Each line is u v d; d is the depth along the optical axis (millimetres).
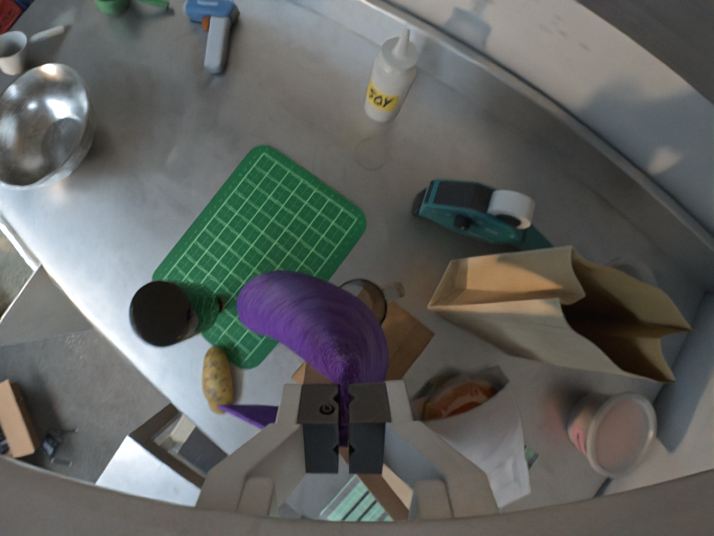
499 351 440
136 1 764
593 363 216
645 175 354
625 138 356
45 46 805
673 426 290
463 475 50
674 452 265
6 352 1648
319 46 627
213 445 1031
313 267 542
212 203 606
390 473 69
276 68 638
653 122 303
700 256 321
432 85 558
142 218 634
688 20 64
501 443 370
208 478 64
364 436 73
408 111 560
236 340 544
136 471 592
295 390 89
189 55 691
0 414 1373
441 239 503
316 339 122
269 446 71
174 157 646
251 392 522
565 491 350
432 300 483
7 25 1924
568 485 351
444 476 52
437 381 456
